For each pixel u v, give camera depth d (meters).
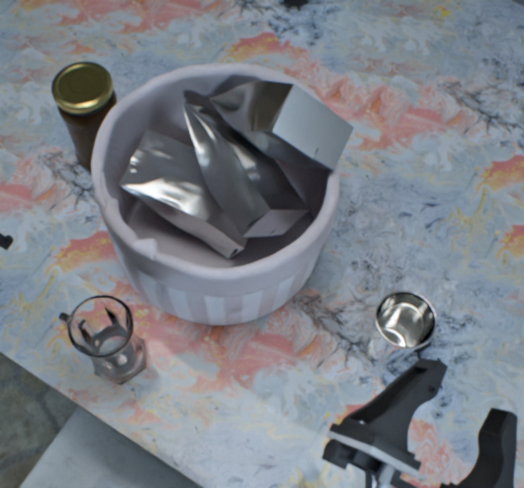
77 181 0.714
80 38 0.782
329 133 0.509
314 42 0.767
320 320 0.651
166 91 0.589
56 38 0.784
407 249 0.673
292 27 0.776
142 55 0.769
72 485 0.948
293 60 0.759
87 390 0.636
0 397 1.490
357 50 0.761
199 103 0.627
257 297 0.577
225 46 0.769
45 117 0.744
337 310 0.654
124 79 0.758
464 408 0.618
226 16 0.785
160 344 0.649
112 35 0.782
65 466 0.957
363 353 0.639
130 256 0.549
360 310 0.653
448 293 0.656
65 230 0.694
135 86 0.754
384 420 0.333
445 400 0.621
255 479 0.604
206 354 0.644
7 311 0.666
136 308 0.662
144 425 0.623
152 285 0.590
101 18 0.792
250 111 0.514
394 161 0.709
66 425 0.976
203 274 0.507
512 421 0.385
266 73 0.574
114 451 0.961
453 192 0.694
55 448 0.966
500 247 0.671
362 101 0.736
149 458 0.956
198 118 0.564
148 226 0.689
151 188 0.603
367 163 0.709
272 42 0.769
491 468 0.393
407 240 0.677
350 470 0.603
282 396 0.628
